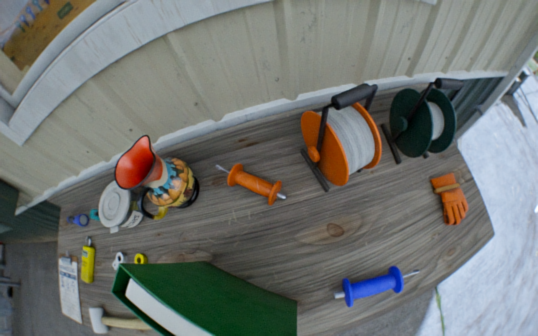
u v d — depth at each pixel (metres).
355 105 0.369
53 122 0.300
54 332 0.749
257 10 0.291
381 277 0.341
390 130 0.559
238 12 0.287
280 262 0.434
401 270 0.370
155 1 0.206
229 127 0.522
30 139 0.299
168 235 0.500
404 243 0.400
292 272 0.418
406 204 0.446
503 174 1.063
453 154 0.480
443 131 0.381
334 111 0.386
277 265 0.431
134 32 0.237
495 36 0.316
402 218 0.431
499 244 0.804
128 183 0.356
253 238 0.471
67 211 0.595
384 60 0.451
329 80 0.498
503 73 0.509
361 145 0.358
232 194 0.535
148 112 0.435
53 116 0.295
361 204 0.470
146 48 0.291
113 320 0.340
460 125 1.100
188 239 0.488
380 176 0.496
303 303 0.378
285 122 0.536
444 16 0.302
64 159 0.446
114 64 0.286
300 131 0.594
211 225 0.500
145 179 0.327
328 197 0.493
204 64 0.370
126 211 0.446
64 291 0.398
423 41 0.383
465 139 1.337
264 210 0.502
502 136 1.239
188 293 0.225
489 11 0.228
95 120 0.384
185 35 0.297
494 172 1.108
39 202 0.585
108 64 0.264
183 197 0.451
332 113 0.382
